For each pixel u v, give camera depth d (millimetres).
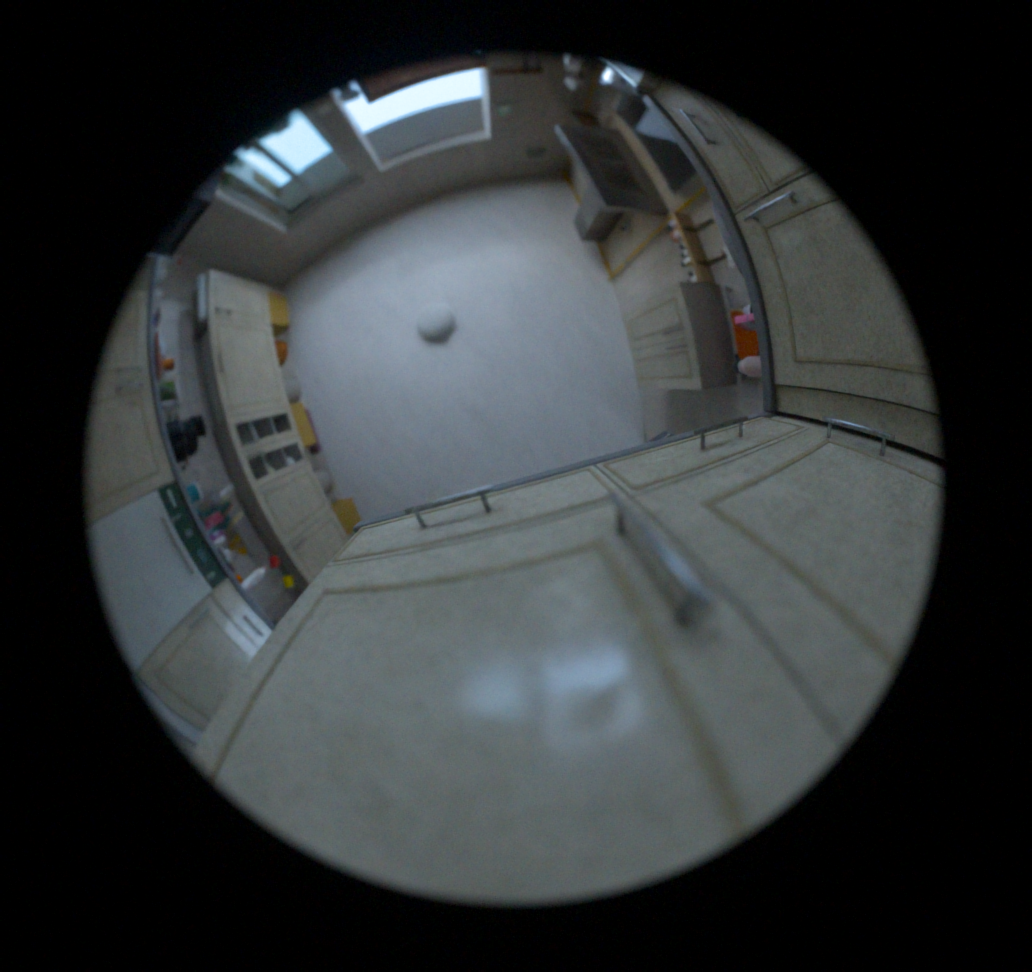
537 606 189
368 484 2399
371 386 2024
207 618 411
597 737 78
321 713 97
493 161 942
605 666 120
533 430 2251
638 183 598
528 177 1204
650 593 161
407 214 1334
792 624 73
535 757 74
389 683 134
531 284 1738
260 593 1061
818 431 242
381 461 2310
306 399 2001
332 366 1905
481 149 771
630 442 2312
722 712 58
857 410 154
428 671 144
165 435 347
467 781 63
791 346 281
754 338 651
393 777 61
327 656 159
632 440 2305
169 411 486
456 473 2385
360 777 55
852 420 174
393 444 2251
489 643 163
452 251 1571
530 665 137
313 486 1708
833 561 79
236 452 960
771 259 202
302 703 102
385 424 2172
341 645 174
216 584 535
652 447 450
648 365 1348
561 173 1163
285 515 1328
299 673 133
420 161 759
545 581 215
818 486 150
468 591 229
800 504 150
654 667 106
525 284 1738
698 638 109
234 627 540
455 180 1110
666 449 417
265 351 1192
